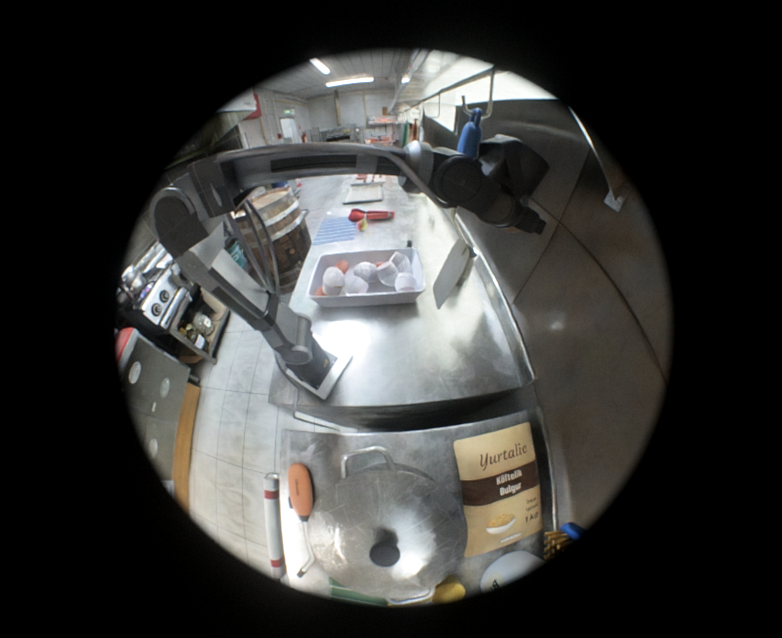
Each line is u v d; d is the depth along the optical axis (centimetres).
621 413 14.8
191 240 10.6
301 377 36.4
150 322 73.5
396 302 54.5
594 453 17.9
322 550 14.5
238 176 9.8
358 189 113.1
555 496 22.0
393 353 47.3
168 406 77.6
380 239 74.4
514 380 42.4
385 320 52.6
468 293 57.9
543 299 35.4
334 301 51.8
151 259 84.1
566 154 17.8
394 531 16.4
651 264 10.1
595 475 15.9
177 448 75.5
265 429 109.7
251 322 24.1
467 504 25.4
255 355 141.9
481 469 27.7
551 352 33.5
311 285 51.6
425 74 16.8
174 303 91.5
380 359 46.5
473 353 46.9
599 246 18.6
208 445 94.8
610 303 18.3
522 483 24.7
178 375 94.3
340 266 58.0
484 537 20.0
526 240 38.0
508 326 47.2
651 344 11.1
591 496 14.8
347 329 51.2
